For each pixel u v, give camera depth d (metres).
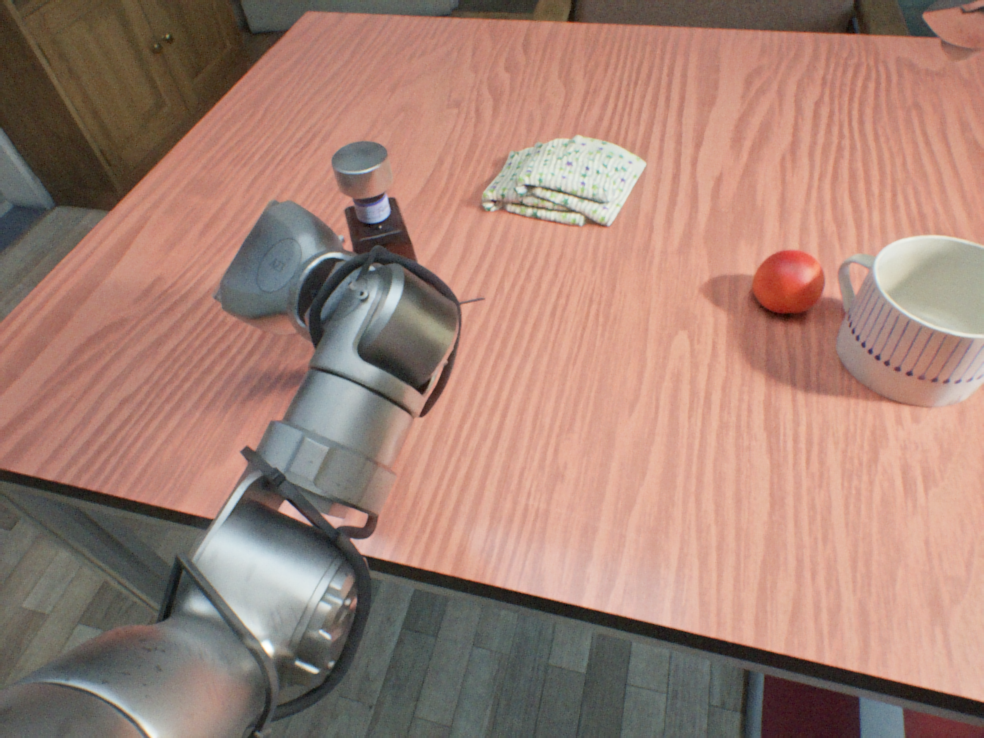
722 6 1.460
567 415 0.523
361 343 0.308
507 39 0.947
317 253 0.379
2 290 1.950
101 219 2.142
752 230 0.647
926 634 0.401
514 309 0.601
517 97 0.841
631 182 0.699
